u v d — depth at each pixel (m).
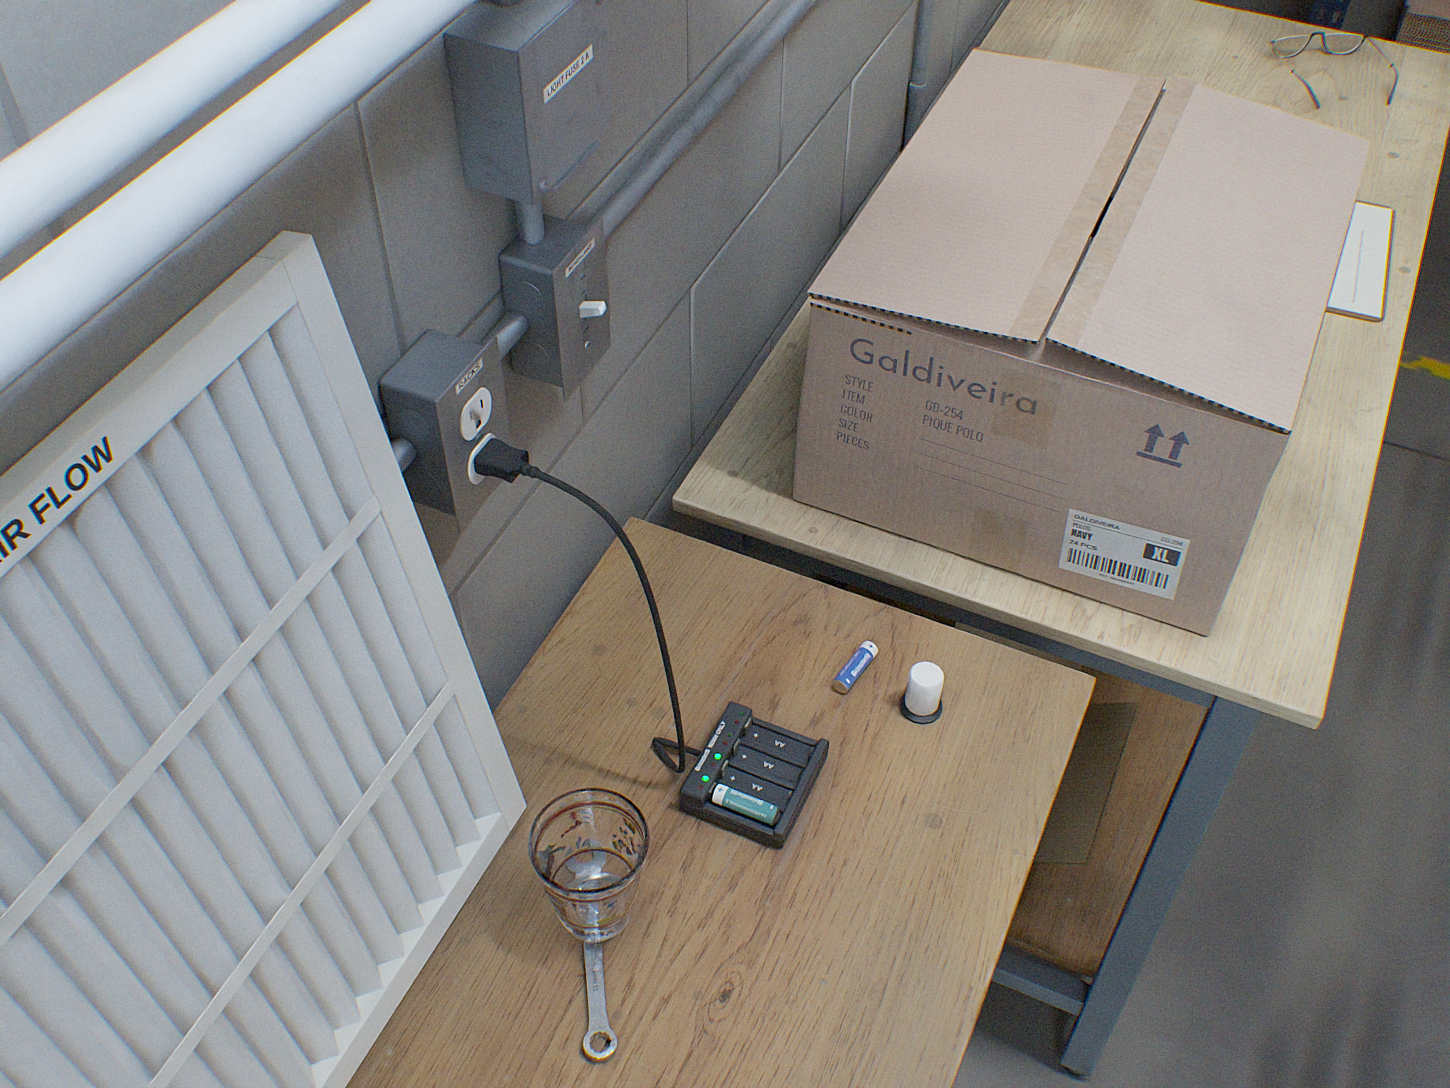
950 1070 0.948
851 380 1.225
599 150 1.059
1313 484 1.382
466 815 1.009
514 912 1.021
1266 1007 1.926
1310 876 2.061
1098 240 1.207
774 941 1.008
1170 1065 1.871
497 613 1.154
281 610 0.779
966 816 1.080
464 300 0.945
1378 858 2.083
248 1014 0.837
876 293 1.180
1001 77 1.419
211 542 0.733
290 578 0.785
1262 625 1.262
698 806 1.065
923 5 1.705
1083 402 1.134
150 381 0.664
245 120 0.533
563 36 0.853
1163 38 1.969
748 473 1.382
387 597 0.887
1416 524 2.540
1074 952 1.761
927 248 1.221
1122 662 1.252
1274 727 2.238
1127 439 1.141
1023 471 1.207
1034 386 1.144
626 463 1.312
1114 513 1.196
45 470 0.622
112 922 0.726
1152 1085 1.852
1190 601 1.230
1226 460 1.115
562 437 1.162
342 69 0.567
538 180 0.881
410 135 0.829
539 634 1.248
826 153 1.576
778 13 1.288
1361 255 1.628
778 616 1.210
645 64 1.085
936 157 1.321
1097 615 1.267
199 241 0.694
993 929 1.017
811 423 1.278
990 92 1.399
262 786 0.801
